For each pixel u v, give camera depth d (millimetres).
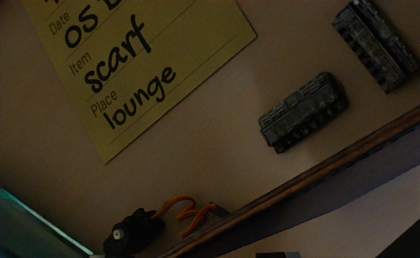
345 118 265
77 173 337
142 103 313
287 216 163
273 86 280
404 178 253
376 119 258
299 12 273
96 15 326
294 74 275
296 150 276
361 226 262
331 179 126
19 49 355
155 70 309
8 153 362
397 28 253
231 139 291
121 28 318
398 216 255
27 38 352
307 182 117
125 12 317
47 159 347
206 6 294
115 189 324
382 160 137
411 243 65
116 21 320
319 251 272
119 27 319
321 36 269
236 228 128
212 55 293
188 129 302
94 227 332
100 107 326
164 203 310
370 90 259
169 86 305
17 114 357
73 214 339
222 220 126
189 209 303
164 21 306
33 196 353
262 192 284
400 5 252
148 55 311
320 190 136
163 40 306
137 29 313
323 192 144
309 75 272
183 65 301
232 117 290
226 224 125
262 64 282
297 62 274
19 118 357
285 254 220
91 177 332
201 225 299
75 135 337
